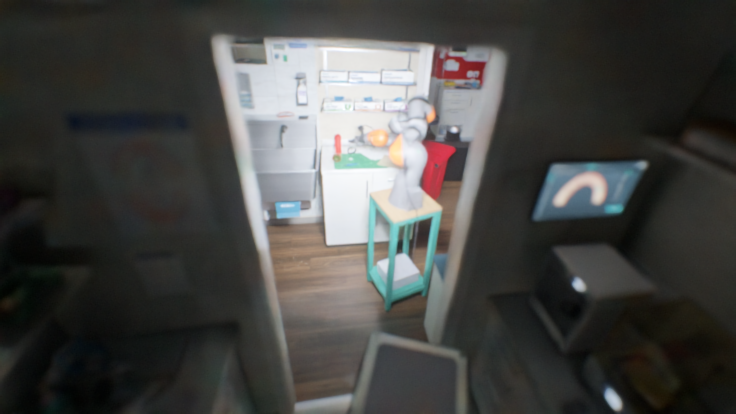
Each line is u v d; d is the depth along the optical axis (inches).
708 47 42.62
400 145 79.93
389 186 109.77
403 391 55.95
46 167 36.16
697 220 47.99
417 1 33.83
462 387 56.99
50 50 30.64
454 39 35.97
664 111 46.89
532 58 39.25
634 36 40.03
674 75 43.98
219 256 46.78
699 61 43.50
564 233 57.17
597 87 42.90
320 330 93.43
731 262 44.08
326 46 98.92
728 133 38.10
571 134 46.18
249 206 43.14
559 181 47.78
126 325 50.70
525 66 39.06
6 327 35.17
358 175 105.40
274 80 103.34
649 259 55.59
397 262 104.92
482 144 45.52
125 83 33.16
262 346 59.19
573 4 36.74
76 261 43.13
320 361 85.71
